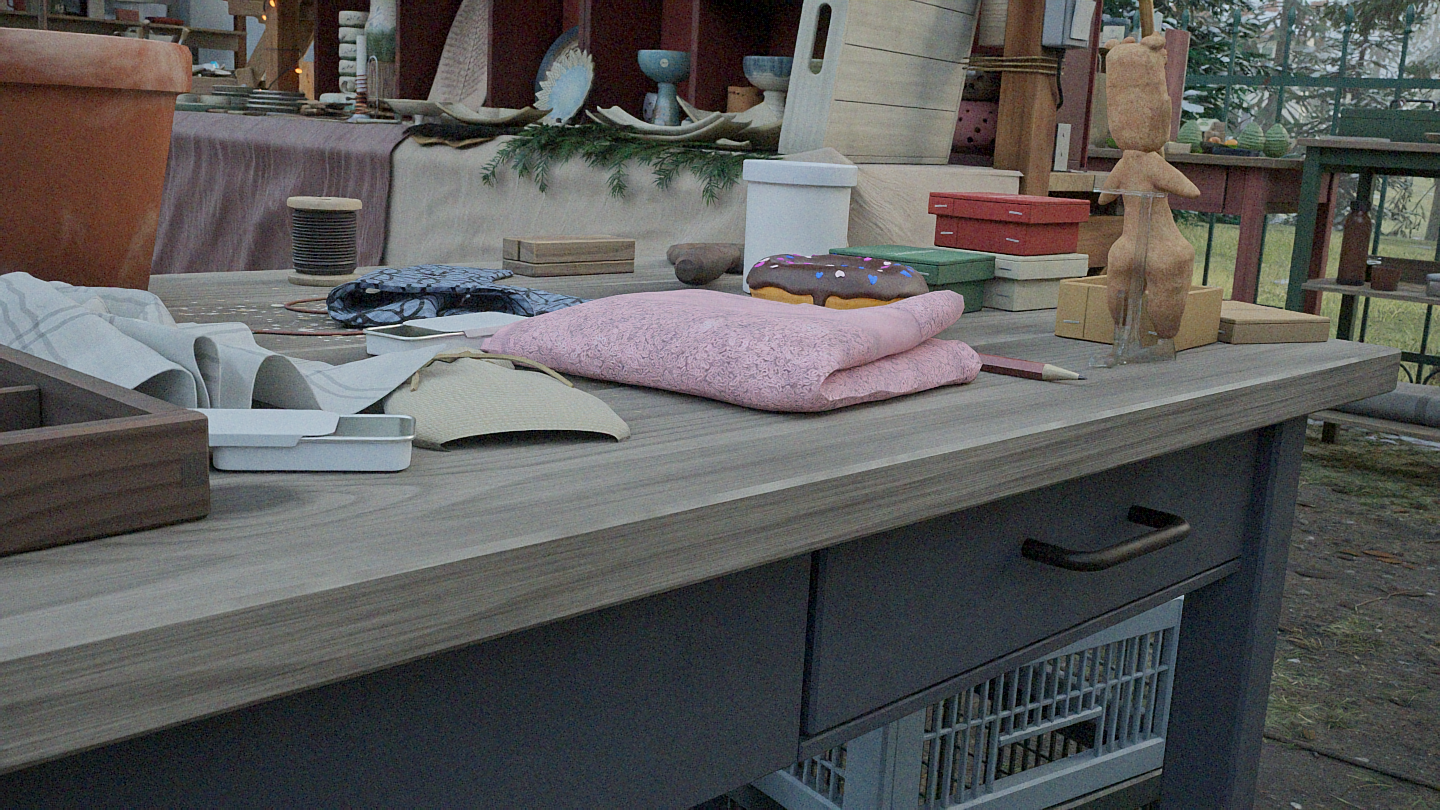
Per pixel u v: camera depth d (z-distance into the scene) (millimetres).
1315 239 4284
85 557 318
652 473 423
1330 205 4247
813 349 513
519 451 441
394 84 3571
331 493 382
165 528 343
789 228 860
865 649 536
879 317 552
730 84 2812
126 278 672
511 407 456
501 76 3223
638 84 3069
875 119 1979
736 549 411
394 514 365
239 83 3782
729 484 415
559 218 2122
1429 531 3316
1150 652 2416
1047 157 2140
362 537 345
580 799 441
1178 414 608
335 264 812
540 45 3287
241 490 380
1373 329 6976
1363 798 1908
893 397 567
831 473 439
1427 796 1924
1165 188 670
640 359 539
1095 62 2375
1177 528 643
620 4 2992
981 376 629
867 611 533
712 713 480
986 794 1146
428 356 490
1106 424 562
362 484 393
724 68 2792
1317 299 4306
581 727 435
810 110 1872
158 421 337
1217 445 737
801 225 859
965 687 599
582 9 2955
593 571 370
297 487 386
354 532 348
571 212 2102
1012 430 515
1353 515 3425
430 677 389
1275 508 785
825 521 440
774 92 2667
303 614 309
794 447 468
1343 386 746
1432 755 2059
